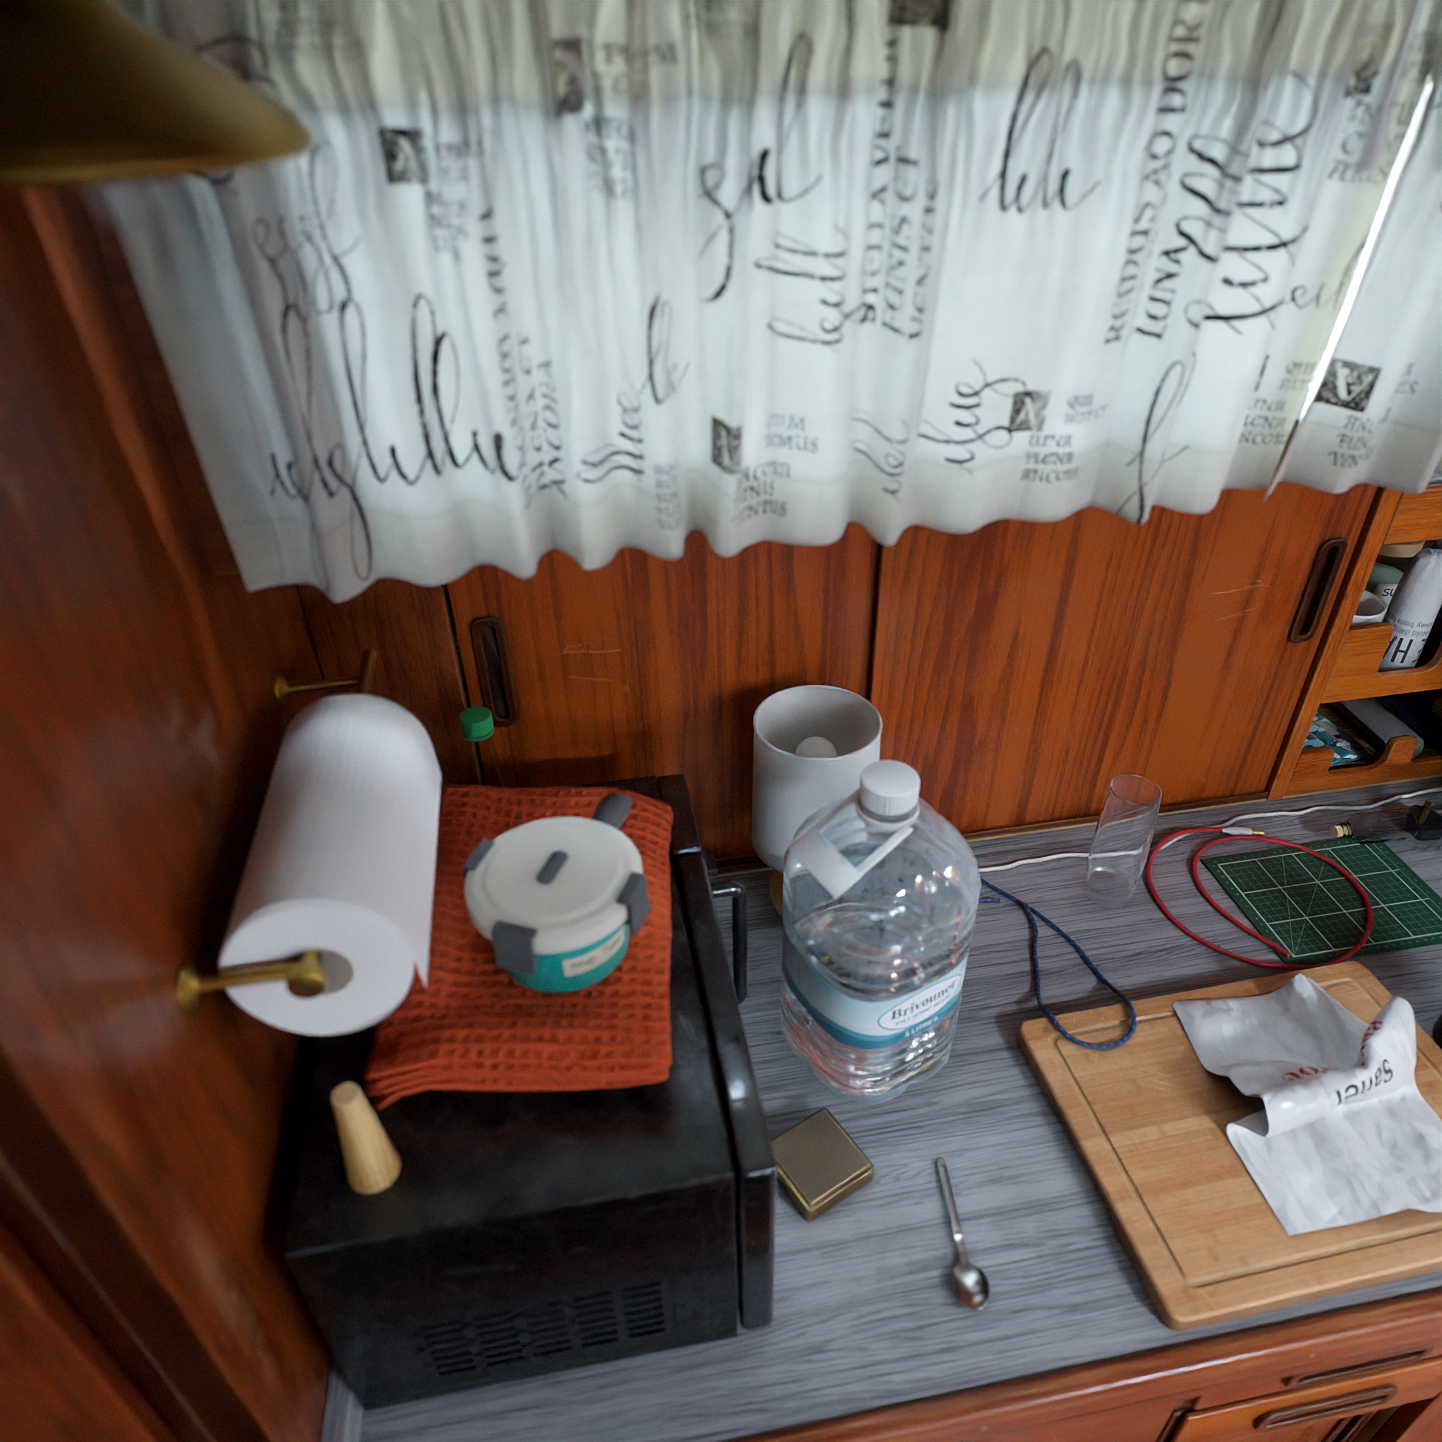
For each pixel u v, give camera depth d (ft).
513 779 3.777
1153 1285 2.773
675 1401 2.620
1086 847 4.266
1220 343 2.311
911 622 3.632
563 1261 2.339
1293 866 4.143
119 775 1.812
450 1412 2.608
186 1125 1.916
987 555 3.529
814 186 1.967
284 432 2.042
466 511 2.279
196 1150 1.947
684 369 2.199
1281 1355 2.693
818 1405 2.607
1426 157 2.171
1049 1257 2.900
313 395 2.032
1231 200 2.045
